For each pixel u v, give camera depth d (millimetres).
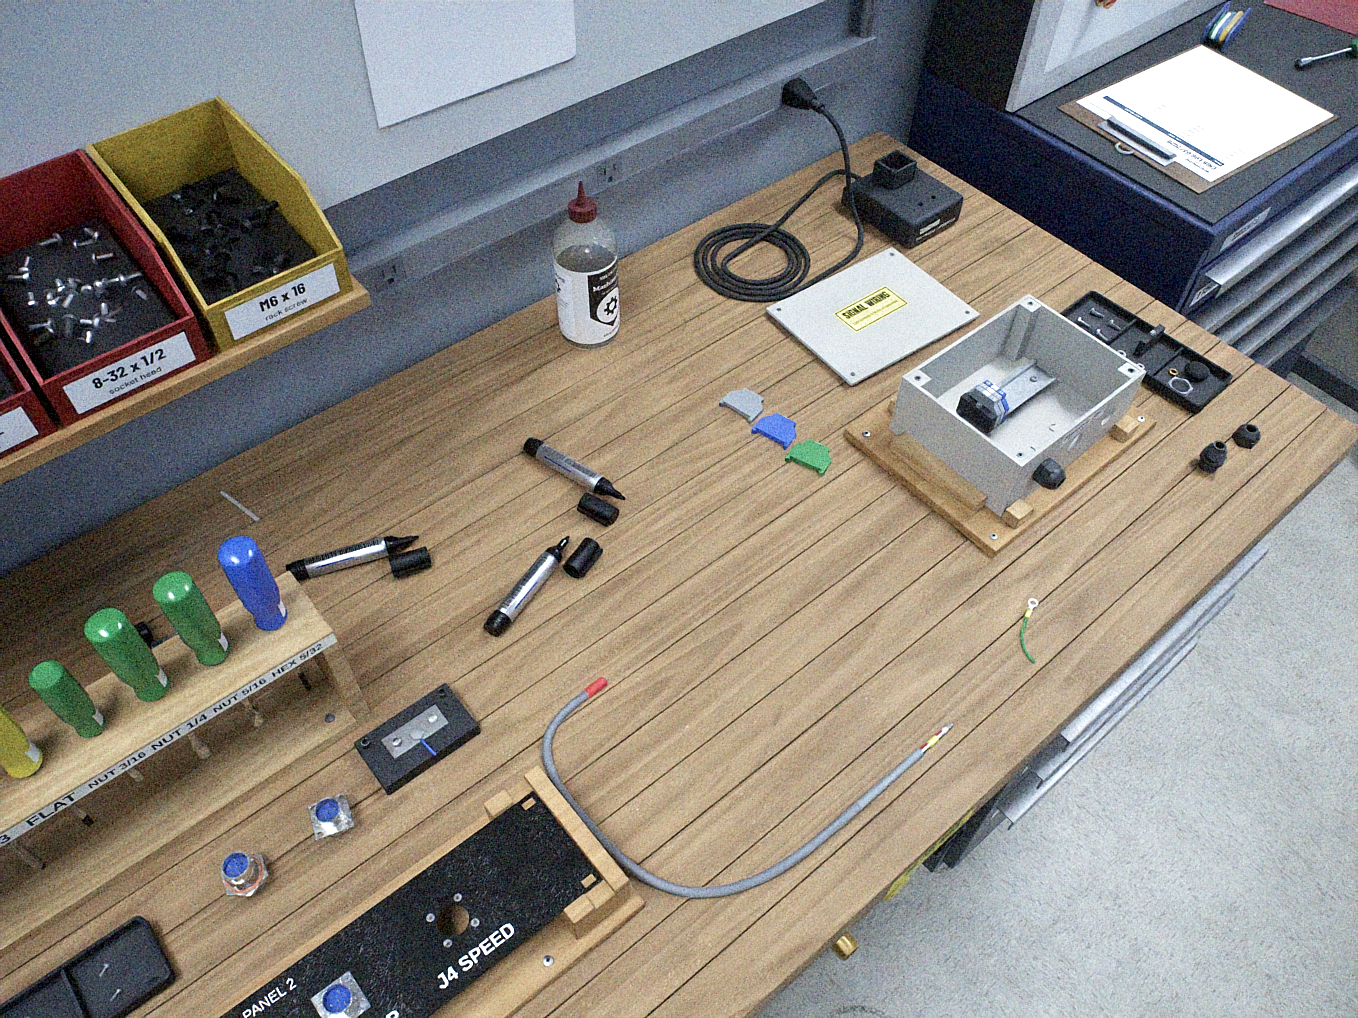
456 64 940
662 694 918
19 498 967
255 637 784
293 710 890
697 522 1037
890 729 901
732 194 1380
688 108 1205
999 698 920
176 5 755
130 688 755
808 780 870
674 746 888
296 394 1110
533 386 1148
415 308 1145
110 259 766
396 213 1049
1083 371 1109
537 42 981
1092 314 1230
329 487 1057
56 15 707
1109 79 1436
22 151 748
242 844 829
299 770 869
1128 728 1889
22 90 723
